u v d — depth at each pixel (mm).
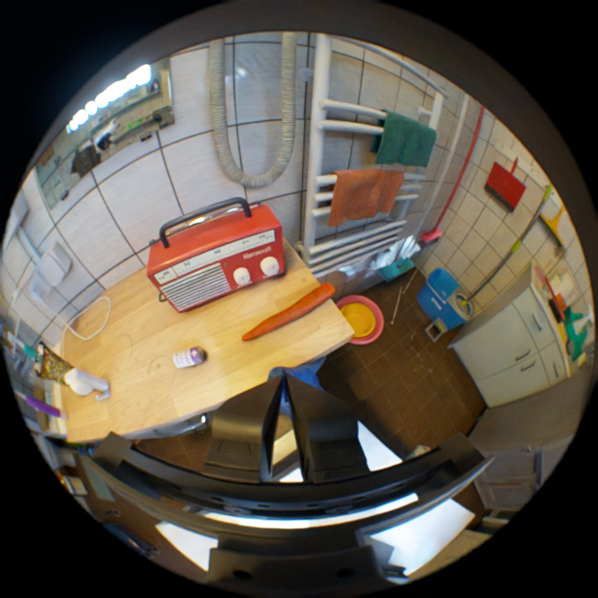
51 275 136
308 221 481
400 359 1077
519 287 555
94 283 286
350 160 449
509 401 567
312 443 55
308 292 340
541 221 360
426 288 1203
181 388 233
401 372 1029
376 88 256
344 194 414
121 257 310
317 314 317
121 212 243
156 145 196
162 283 232
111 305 300
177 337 279
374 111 253
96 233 223
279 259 322
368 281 1261
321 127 261
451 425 793
